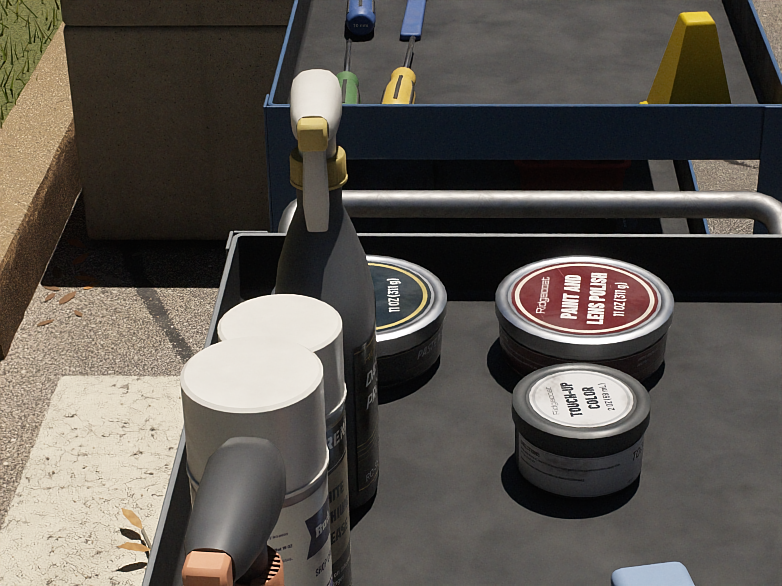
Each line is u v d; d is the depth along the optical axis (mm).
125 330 2864
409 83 1610
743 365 1222
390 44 1769
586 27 1802
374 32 1800
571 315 1195
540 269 1253
